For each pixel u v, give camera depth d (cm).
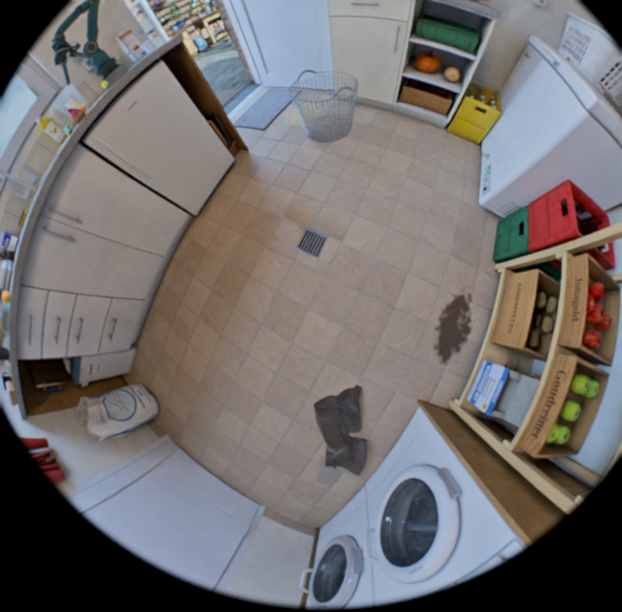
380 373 76.9
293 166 115.4
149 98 49.2
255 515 46.6
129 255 73.7
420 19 52.3
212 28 283.0
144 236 79.6
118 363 77.1
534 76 40.4
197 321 94.0
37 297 26.9
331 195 105.6
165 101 56.7
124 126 46.2
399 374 75.5
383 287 88.1
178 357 88.8
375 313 85.2
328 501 55.6
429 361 75.2
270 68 131.1
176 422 76.2
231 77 181.9
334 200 104.4
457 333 76.7
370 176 106.4
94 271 55.6
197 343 90.3
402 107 114.5
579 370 25.8
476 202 94.0
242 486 61.1
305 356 83.2
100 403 46.9
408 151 109.2
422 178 102.3
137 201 68.8
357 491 56.8
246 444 71.0
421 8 55.6
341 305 88.2
